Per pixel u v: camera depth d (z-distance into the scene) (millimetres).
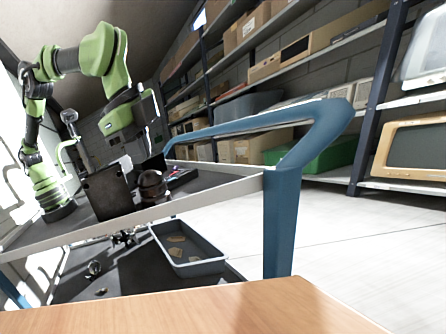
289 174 184
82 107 3473
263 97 1326
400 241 640
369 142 785
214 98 1714
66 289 617
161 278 477
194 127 2120
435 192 664
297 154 180
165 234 654
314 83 1187
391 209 761
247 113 1355
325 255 707
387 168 766
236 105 1403
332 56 1061
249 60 1518
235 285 110
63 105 2918
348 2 933
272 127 1178
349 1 929
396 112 914
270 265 253
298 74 1254
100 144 4556
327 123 165
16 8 1069
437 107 802
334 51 1046
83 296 547
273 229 224
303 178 1106
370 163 952
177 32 2294
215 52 1878
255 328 87
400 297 513
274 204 208
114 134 227
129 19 1629
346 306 80
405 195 792
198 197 239
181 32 2280
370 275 589
